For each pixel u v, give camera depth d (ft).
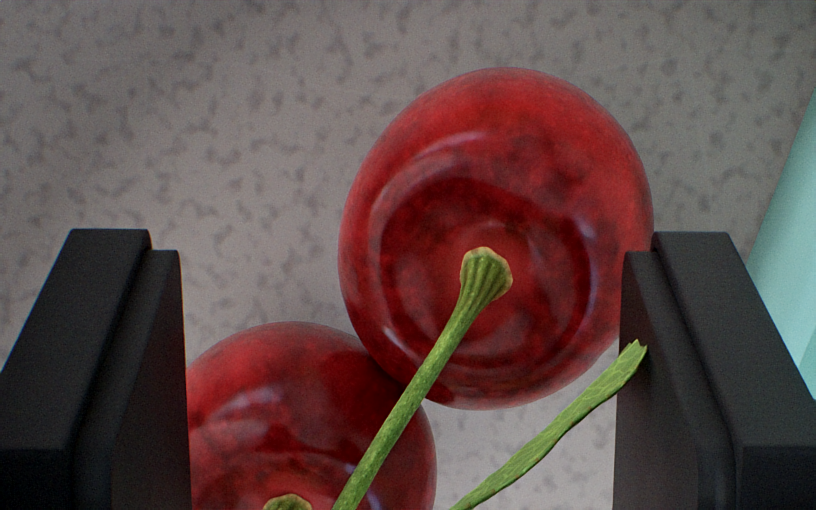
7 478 0.324
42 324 0.375
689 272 0.415
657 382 0.392
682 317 0.402
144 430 0.377
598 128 0.496
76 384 0.348
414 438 0.525
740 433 0.337
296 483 0.516
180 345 0.441
